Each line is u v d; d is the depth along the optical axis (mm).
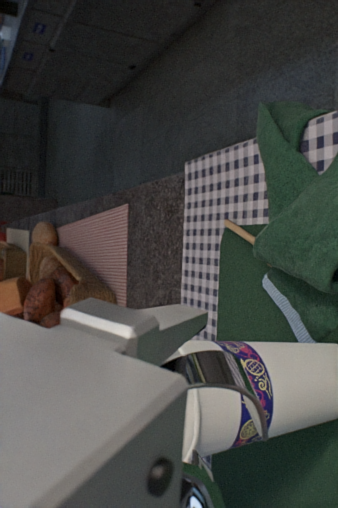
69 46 2708
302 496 431
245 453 516
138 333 94
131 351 94
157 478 71
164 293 734
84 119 4651
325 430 407
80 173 4734
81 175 4694
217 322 578
